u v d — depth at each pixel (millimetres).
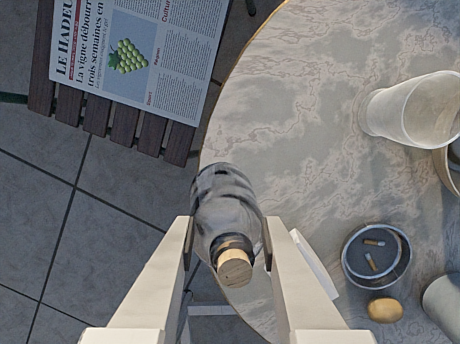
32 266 1428
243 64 471
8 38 1125
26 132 1231
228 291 600
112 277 1423
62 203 1320
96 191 1293
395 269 552
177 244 150
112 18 696
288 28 453
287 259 140
